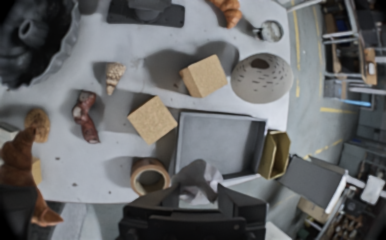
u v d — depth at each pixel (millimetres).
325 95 2045
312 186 1346
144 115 287
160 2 198
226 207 104
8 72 152
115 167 349
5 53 136
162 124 304
